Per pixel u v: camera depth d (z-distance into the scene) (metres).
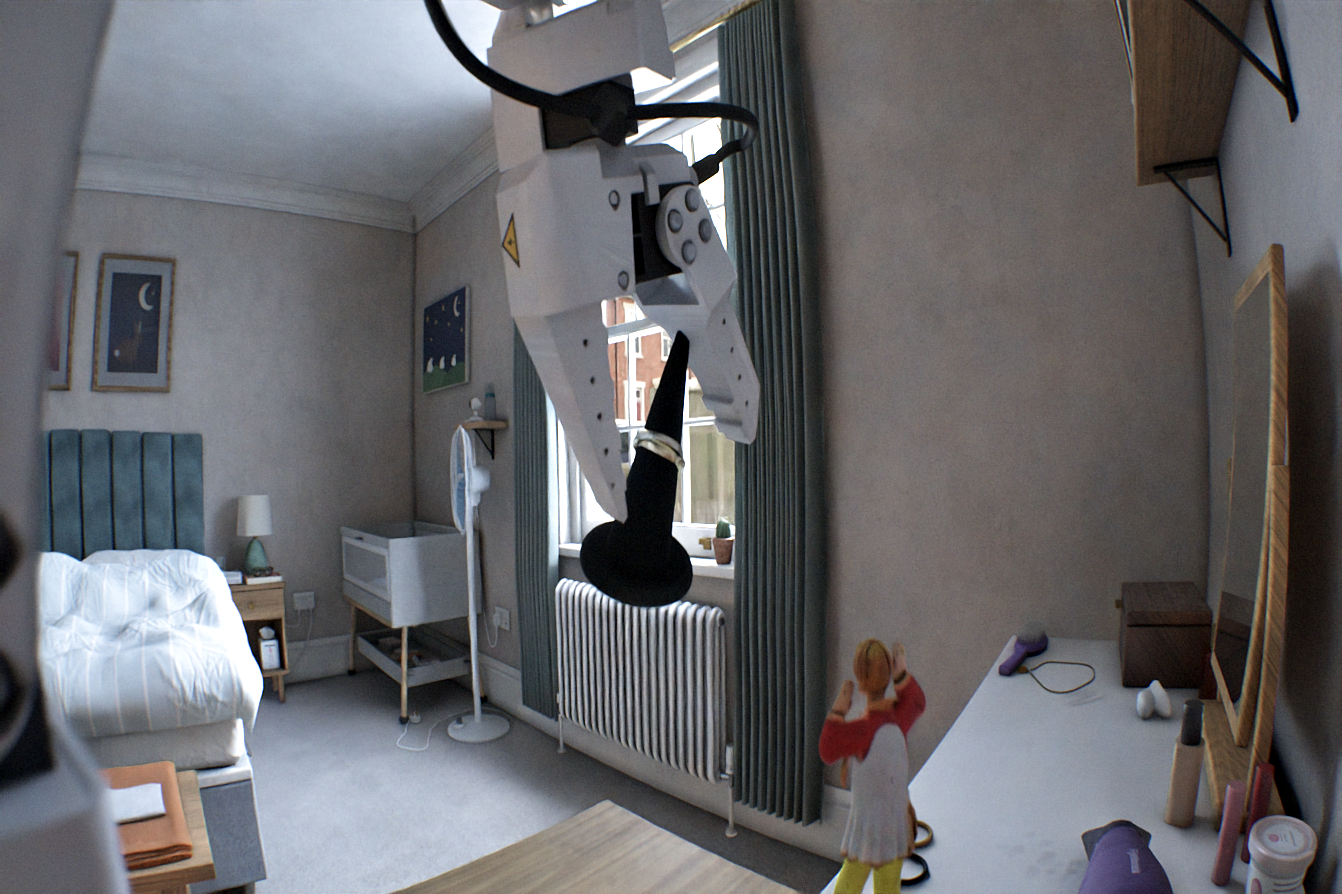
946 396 1.596
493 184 3.347
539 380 2.829
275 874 1.601
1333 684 0.279
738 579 2.019
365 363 3.855
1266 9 0.330
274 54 2.177
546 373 0.207
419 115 2.907
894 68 1.673
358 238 3.818
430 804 2.202
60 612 1.467
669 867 0.258
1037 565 1.397
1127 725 0.607
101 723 1.123
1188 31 0.466
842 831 1.775
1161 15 0.462
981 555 1.515
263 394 3.341
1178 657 0.653
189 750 1.356
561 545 2.825
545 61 0.190
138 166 2.638
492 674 3.305
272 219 3.374
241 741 1.492
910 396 1.676
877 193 1.738
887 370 1.729
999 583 1.474
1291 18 0.280
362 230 3.839
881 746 0.169
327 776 2.313
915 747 1.635
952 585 1.575
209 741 1.404
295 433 3.492
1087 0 1.217
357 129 2.931
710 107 0.190
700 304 0.216
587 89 0.190
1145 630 0.694
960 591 1.557
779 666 1.883
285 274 3.447
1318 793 0.274
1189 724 0.398
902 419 1.695
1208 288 0.948
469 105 2.884
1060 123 1.316
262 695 3.101
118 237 2.635
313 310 3.589
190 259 2.985
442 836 1.990
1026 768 0.588
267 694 3.128
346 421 3.749
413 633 3.900
